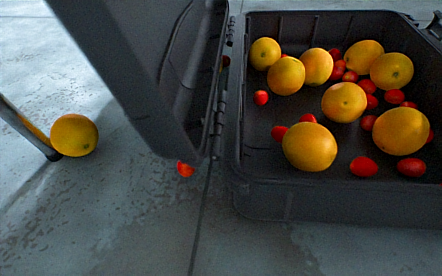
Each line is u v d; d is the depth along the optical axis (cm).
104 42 15.6
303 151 32.4
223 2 54.6
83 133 37.8
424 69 42.8
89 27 16.5
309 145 32.1
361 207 27.0
